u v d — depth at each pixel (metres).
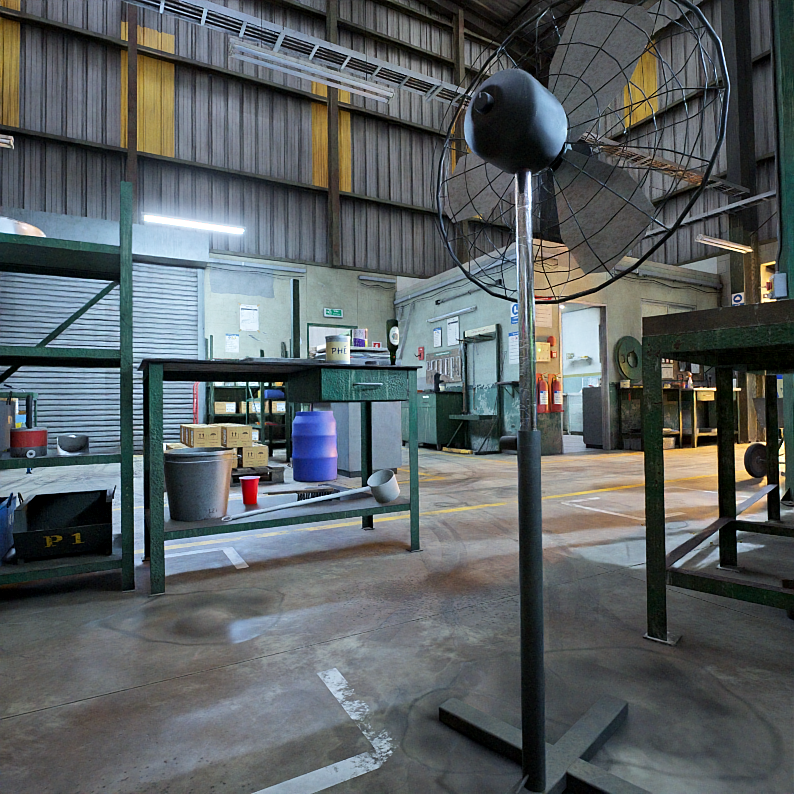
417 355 8.889
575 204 0.910
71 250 1.905
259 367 2.181
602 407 7.236
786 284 3.254
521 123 0.769
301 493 2.344
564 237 0.936
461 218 1.070
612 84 0.871
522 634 0.839
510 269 6.788
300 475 4.534
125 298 1.869
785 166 3.237
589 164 0.879
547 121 0.791
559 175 0.934
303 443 4.523
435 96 5.113
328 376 2.144
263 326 8.403
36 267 2.110
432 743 0.995
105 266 2.126
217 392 8.036
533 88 0.762
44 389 6.918
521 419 0.847
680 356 1.638
